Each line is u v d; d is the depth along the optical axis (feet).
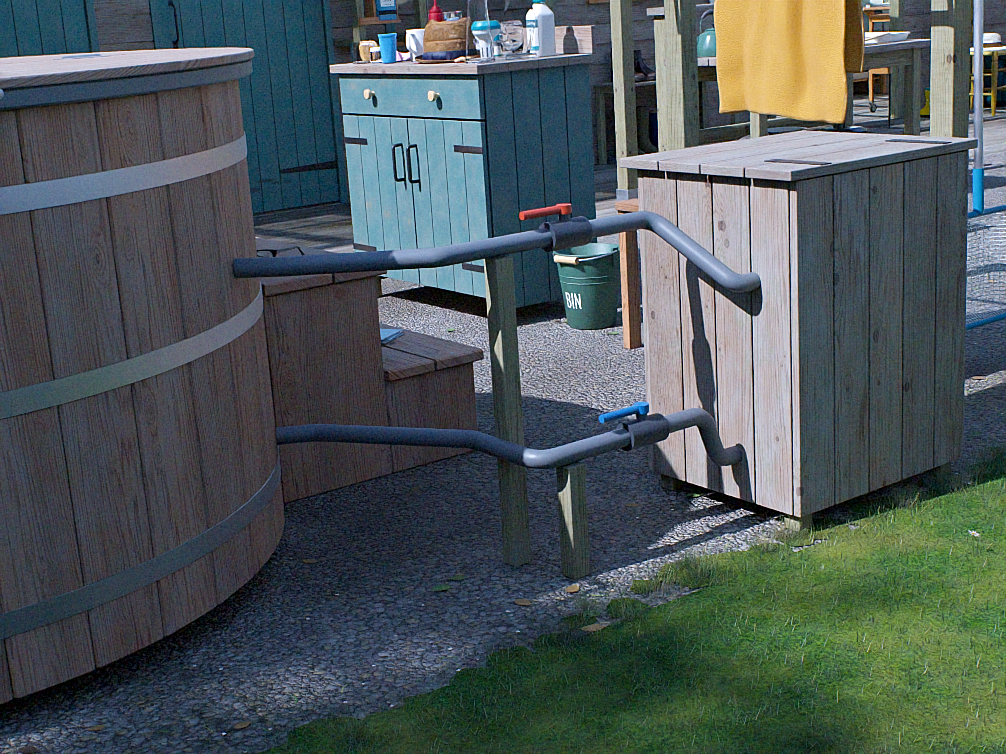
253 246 9.188
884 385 9.715
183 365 8.078
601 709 7.350
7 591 7.350
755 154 9.737
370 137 17.064
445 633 8.369
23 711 7.747
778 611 8.354
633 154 22.199
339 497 10.799
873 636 7.964
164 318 7.910
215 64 8.102
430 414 11.373
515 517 9.185
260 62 25.376
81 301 7.416
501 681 7.718
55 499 7.448
